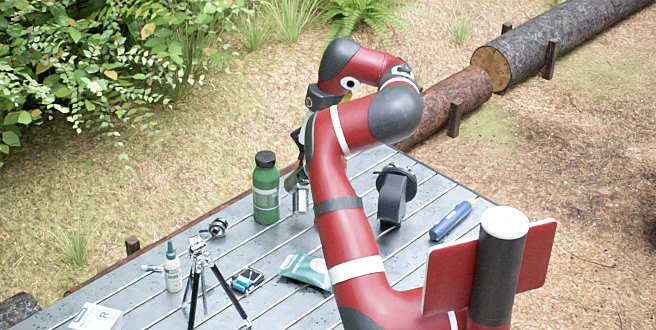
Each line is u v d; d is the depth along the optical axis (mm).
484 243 1557
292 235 2410
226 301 2204
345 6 4526
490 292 1601
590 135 4183
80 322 2073
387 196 2346
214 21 4053
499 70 4386
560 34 4596
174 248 2358
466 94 4167
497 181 3878
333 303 2206
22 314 2859
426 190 2582
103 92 3530
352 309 1695
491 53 4378
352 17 4235
